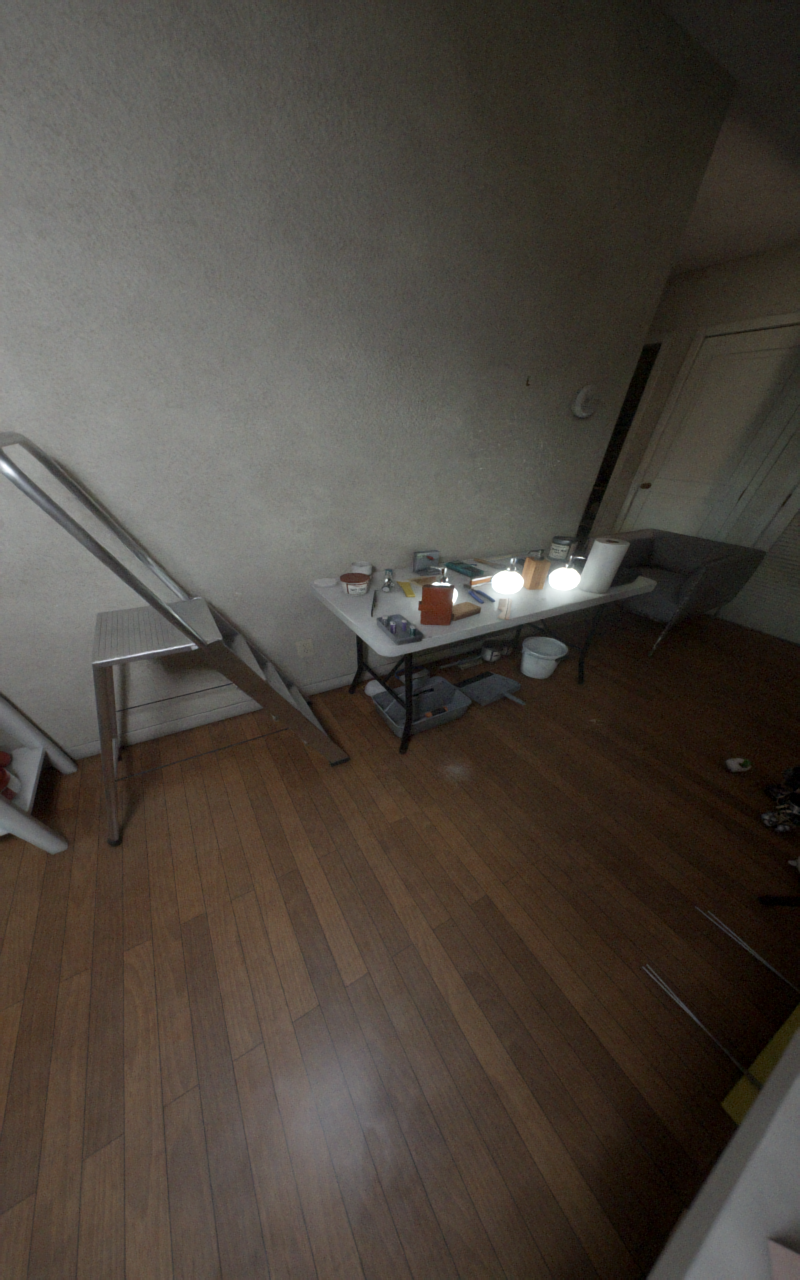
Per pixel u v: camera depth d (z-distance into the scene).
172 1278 0.552
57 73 0.601
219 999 0.821
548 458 1.587
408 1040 0.778
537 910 1.003
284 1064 0.742
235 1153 0.649
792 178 1.436
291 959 0.888
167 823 1.175
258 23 0.658
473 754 1.483
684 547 2.352
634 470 2.873
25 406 0.800
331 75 0.728
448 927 0.959
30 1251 0.565
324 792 1.299
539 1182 0.636
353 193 0.839
